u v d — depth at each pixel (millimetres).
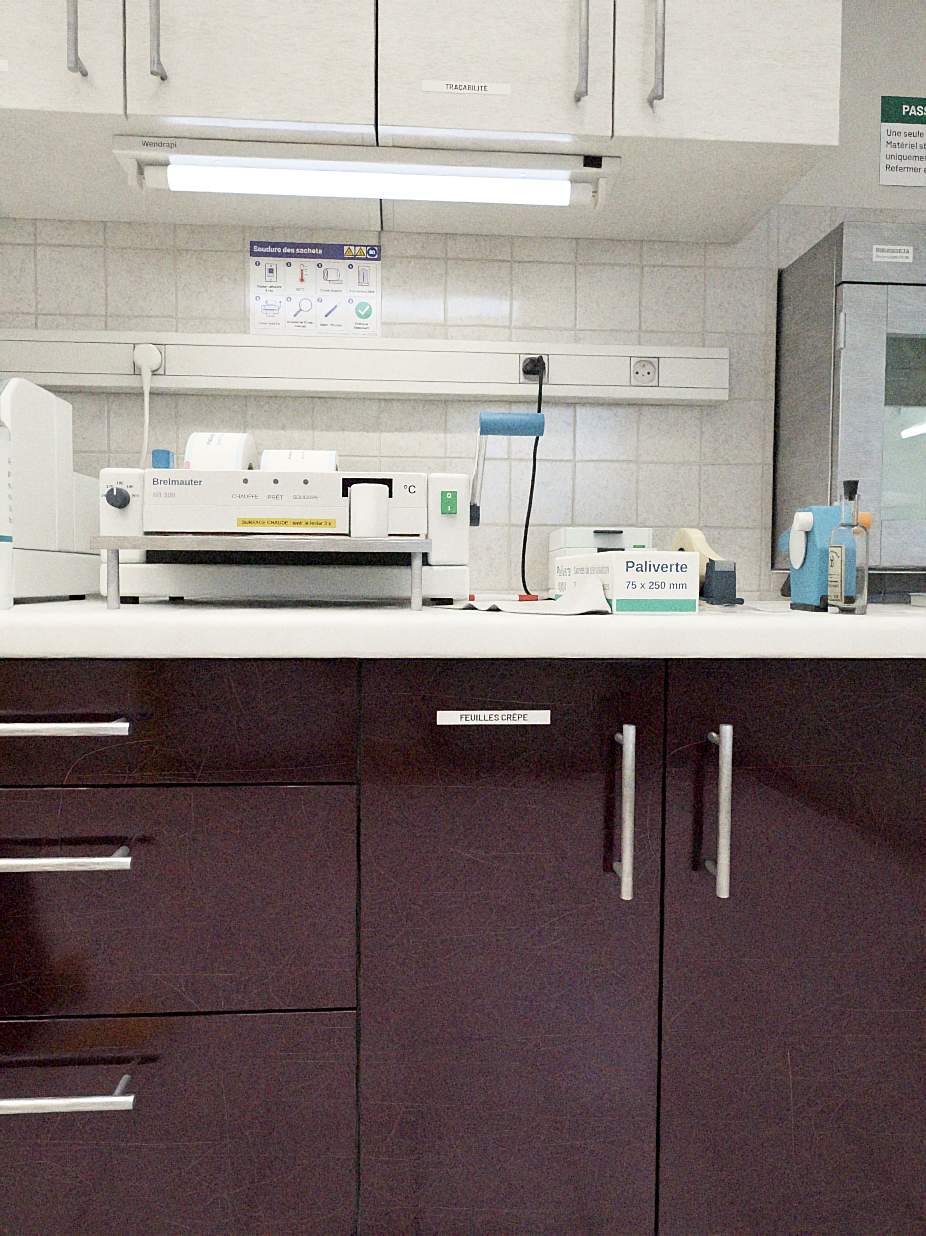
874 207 1421
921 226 1216
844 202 1417
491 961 821
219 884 799
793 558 981
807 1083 849
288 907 804
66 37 998
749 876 835
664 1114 840
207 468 1119
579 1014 829
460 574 1042
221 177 1089
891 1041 854
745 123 1059
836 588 857
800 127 1064
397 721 804
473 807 813
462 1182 829
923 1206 864
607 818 822
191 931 799
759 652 795
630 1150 840
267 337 1305
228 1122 810
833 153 1412
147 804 791
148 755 789
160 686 787
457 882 815
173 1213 810
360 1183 822
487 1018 823
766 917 838
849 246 1210
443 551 1039
